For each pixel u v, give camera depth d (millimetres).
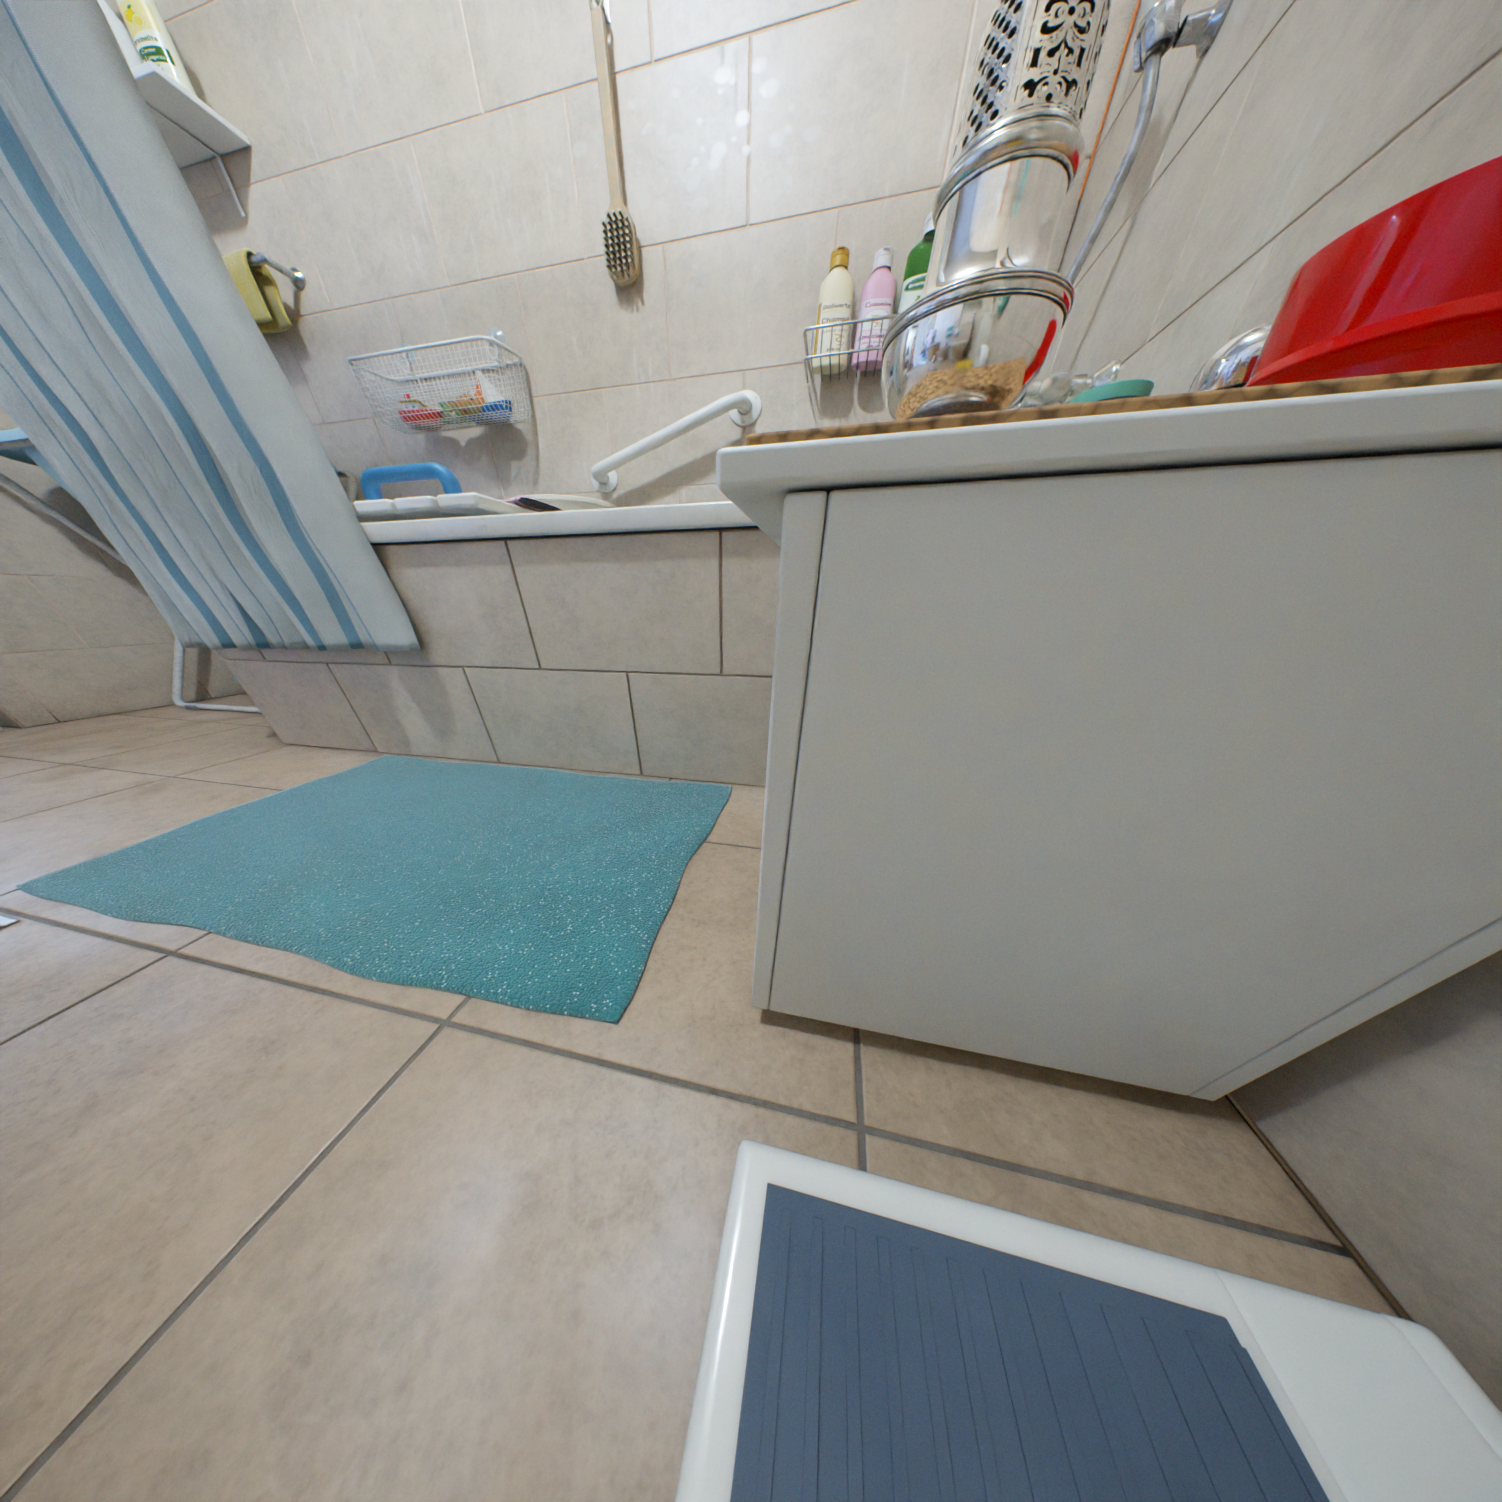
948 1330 168
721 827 636
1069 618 135
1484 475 100
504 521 590
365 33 780
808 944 265
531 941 420
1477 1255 182
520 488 1171
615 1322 200
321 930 434
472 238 905
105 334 524
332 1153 262
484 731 850
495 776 819
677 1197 242
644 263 868
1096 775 162
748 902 477
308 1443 171
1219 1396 153
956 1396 154
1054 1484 139
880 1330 168
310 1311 203
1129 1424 149
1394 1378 158
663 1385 184
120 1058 318
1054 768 164
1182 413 103
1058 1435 147
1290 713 136
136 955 411
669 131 766
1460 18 247
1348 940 178
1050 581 130
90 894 491
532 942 419
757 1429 148
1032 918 211
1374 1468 142
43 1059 317
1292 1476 140
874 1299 176
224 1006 358
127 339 518
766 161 761
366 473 626
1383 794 144
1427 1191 198
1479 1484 139
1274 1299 176
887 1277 181
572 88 764
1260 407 99
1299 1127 249
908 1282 180
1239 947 193
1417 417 95
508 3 727
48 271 484
